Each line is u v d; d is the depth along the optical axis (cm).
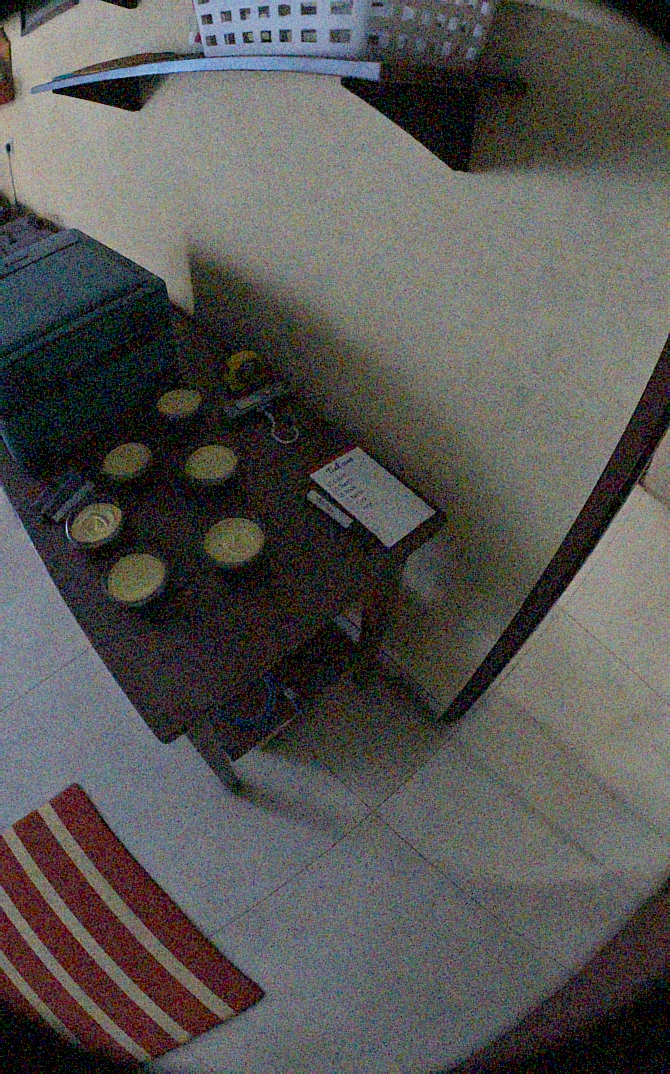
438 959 92.1
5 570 156.1
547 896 100.9
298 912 101.1
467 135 47.2
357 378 88.5
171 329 91.0
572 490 65.8
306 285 84.6
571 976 83.4
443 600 104.1
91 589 73.6
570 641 148.5
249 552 74.0
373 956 93.4
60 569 75.3
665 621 152.0
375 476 88.0
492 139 45.6
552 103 37.3
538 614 89.2
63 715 128.9
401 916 100.5
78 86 73.7
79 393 84.0
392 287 71.0
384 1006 83.5
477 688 111.7
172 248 110.6
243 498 84.9
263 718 107.7
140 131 92.3
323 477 87.5
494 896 102.6
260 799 119.8
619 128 33.9
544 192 45.5
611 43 27.2
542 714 134.4
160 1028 74.3
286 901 102.9
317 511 83.8
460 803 119.6
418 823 116.5
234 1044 74.1
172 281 119.2
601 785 119.7
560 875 104.4
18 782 114.7
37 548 77.4
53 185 148.3
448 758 127.4
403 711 135.7
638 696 136.0
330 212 70.7
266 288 93.3
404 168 56.8
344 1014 82.1
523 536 77.7
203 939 94.0
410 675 134.1
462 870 107.9
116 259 91.1
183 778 121.8
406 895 104.2
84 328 76.9
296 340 95.5
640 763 122.5
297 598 74.4
